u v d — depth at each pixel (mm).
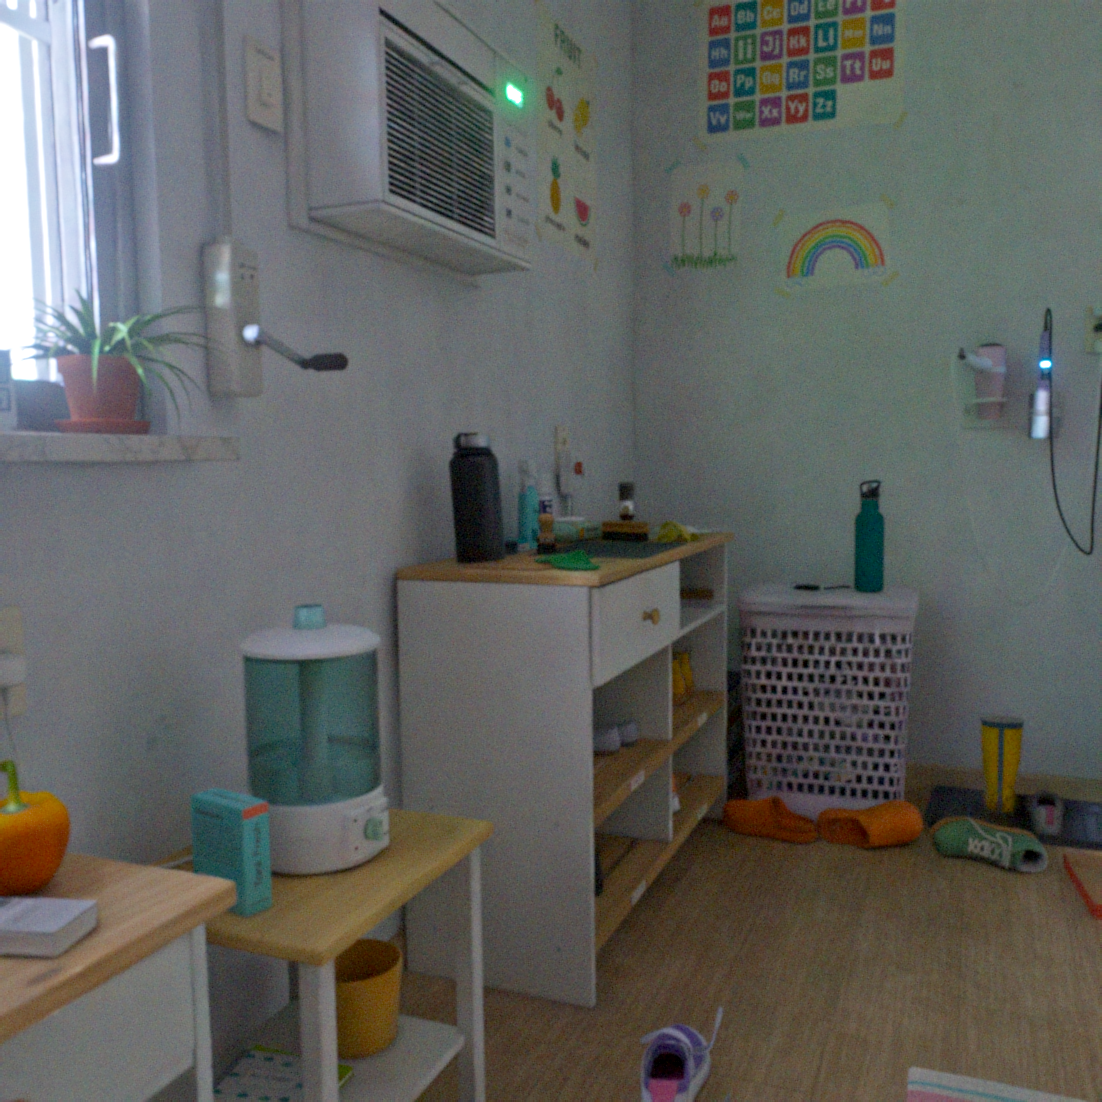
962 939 1988
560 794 1743
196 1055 905
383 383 1815
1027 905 2133
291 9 1530
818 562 2954
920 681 2876
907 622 2491
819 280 2885
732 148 2946
